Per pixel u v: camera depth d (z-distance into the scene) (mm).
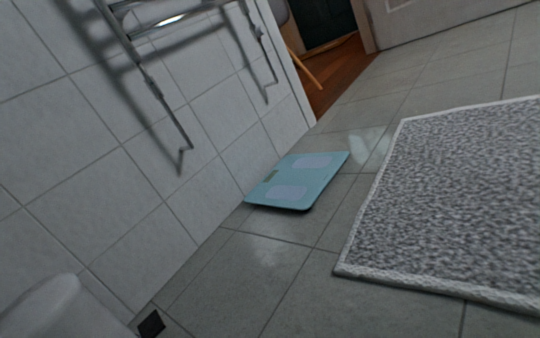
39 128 621
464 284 429
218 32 969
